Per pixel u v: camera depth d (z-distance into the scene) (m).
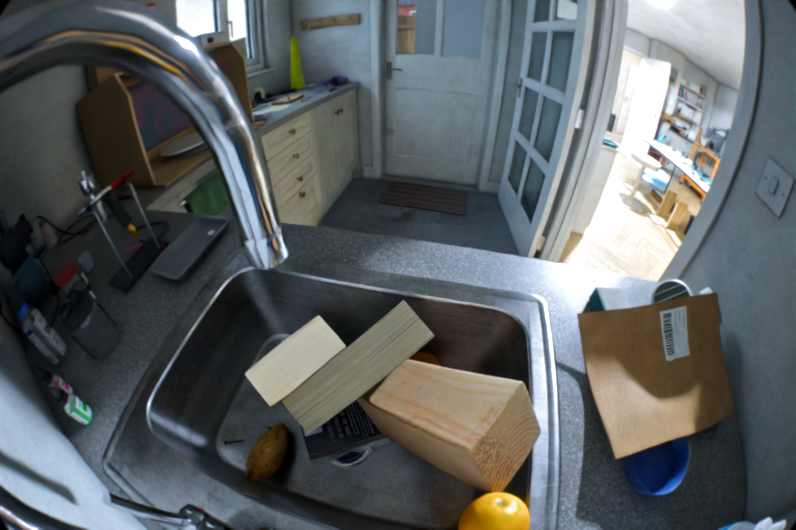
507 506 0.177
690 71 2.602
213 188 0.944
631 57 4.394
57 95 0.390
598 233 2.153
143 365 0.297
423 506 0.332
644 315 0.322
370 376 0.278
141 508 0.092
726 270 0.337
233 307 0.444
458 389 0.276
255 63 1.675
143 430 0.228
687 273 0.475
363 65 1.991
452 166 2.534
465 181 2.604
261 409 0.436
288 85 2.080
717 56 1.381
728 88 2.117
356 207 2.300
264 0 1.385
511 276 0.449
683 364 0.268
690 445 0.203
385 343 0.283
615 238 2.114
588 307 0.399
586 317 0.345
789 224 0.149
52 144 0.460
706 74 2.423
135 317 0.356
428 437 0.238
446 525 0.308
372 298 0.437
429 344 0.478
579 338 0.357
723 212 0.348
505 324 0.405
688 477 0.170
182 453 0.234
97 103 0.509
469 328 0.435
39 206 0.468
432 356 0.471
